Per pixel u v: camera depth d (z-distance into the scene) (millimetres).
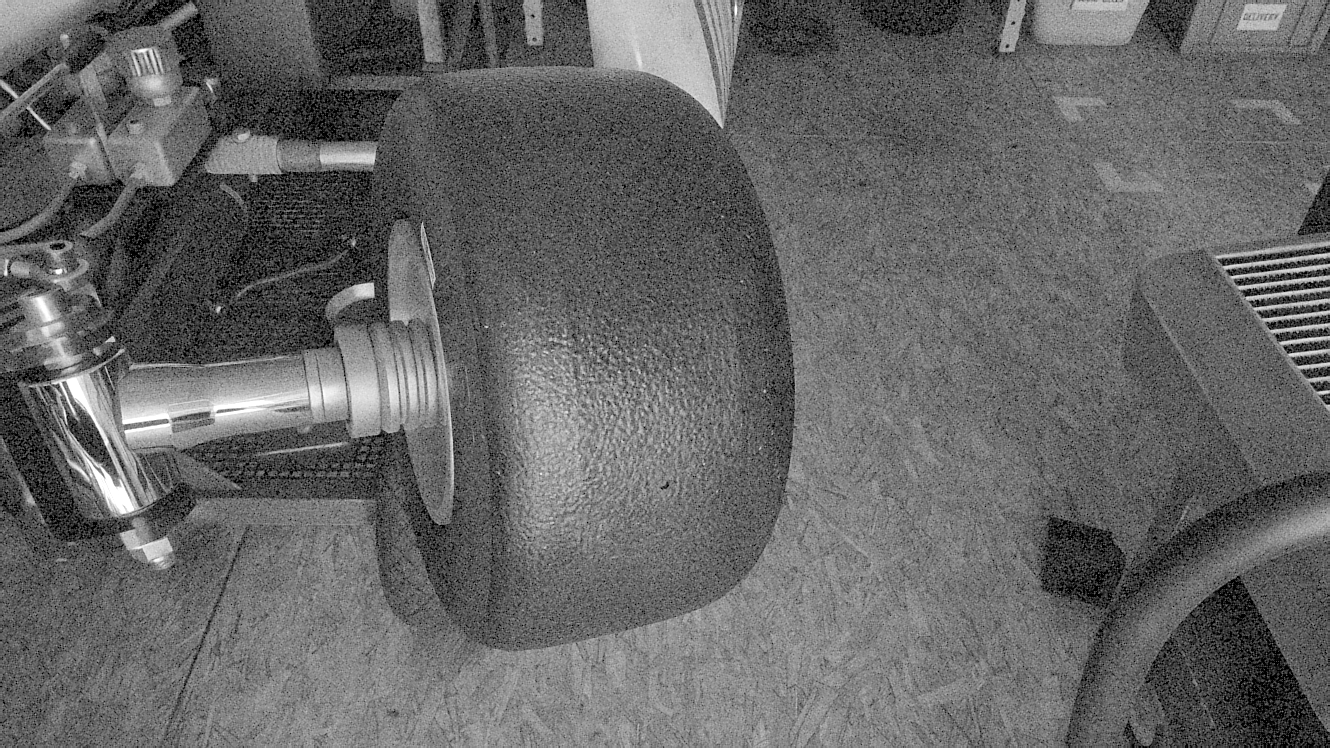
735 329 374
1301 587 443
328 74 761
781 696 1054
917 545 1204
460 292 355
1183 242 1686
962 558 1190
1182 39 2205
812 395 1396
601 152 378
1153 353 570
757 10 2380
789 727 1028
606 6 593
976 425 1356
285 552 1183
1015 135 1950
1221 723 818
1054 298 1567
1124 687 454
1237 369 518
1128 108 2039
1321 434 479
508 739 1014
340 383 430
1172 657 832
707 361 370
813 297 1560
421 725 1024
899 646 1100
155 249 1051
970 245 1671
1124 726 490
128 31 636
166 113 645
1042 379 1427
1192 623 888
